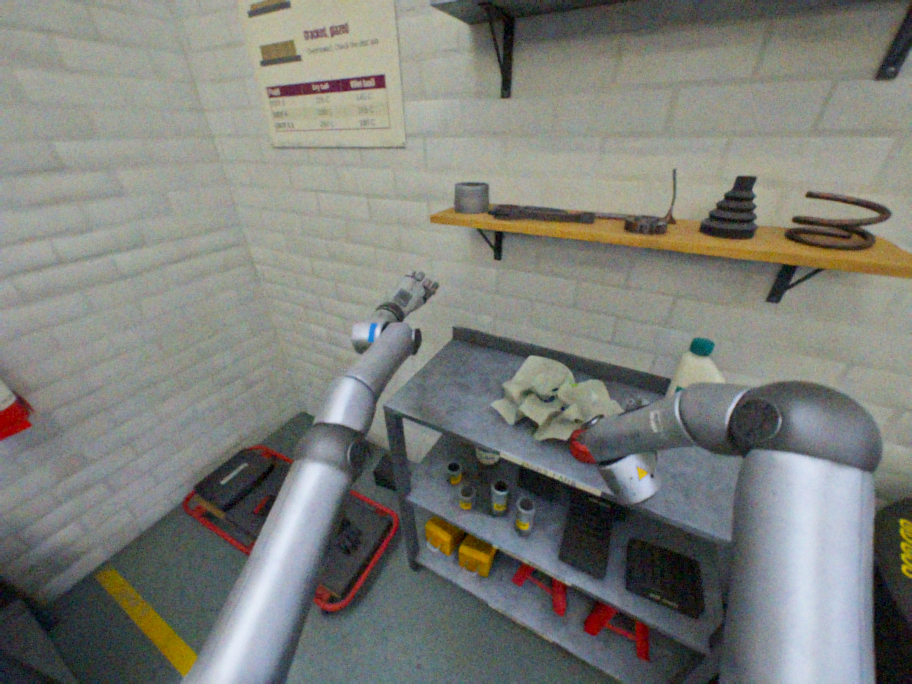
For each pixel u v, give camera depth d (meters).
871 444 0.265
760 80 0.633
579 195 0.859
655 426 0.436
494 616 1.231
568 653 1.142
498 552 1.320
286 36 1.023
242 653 0.311
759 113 0.651
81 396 1.219
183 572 1.364
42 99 0.992
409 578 1.338
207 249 1.461
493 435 0.831
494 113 0.863
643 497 0.521
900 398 0.749
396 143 1.017
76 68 1.034
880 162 0.610
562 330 1.053
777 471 0.282
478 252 1.063
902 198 0.618
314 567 0.378
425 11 0.832
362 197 1.174
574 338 1.046
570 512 1.022
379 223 1.191
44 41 0.971
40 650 1.002
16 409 1.002
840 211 0.661
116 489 1.377
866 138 0.606
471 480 1.164
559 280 0.984
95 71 1.069
